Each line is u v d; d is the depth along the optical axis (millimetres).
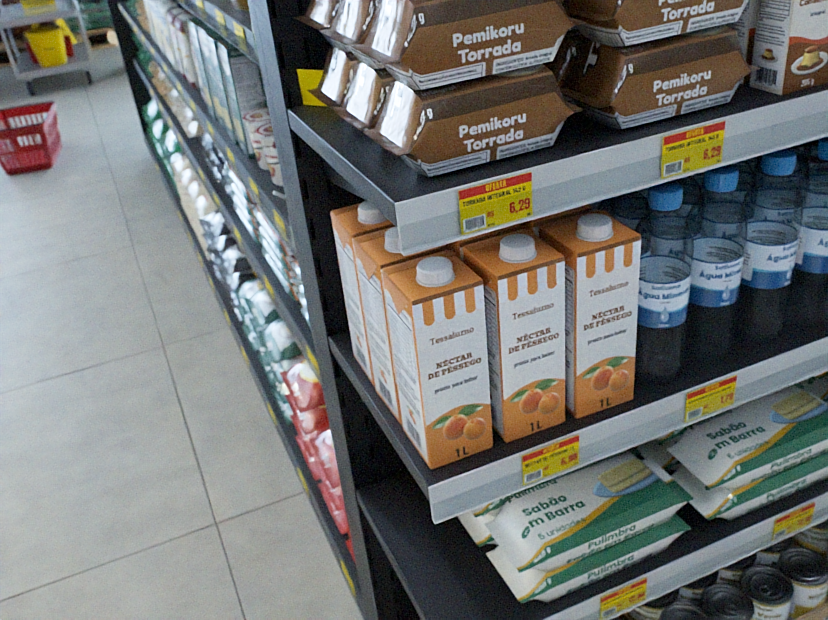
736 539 1011
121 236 3334
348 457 1117
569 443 806
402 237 629
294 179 928
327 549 1747
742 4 682
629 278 763
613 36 660
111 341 2606
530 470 801
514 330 741
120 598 1689
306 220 934
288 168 942
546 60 638
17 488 2027
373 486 1147
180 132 2792
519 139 658
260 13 850
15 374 2493
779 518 1024
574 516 927
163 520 1875
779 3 708
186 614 1636
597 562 945
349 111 731
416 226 630
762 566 1222
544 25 620
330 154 751
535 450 795
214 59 1707
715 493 1019
